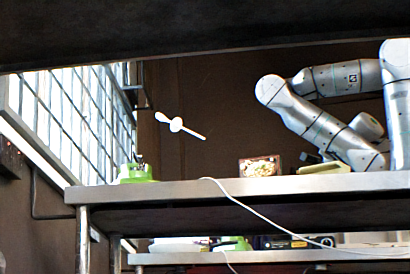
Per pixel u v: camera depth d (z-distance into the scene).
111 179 3.196
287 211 1.995
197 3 0.859
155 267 3.263
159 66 5.609
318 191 1.693
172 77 5.546
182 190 1.822
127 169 2.170
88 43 0.991
